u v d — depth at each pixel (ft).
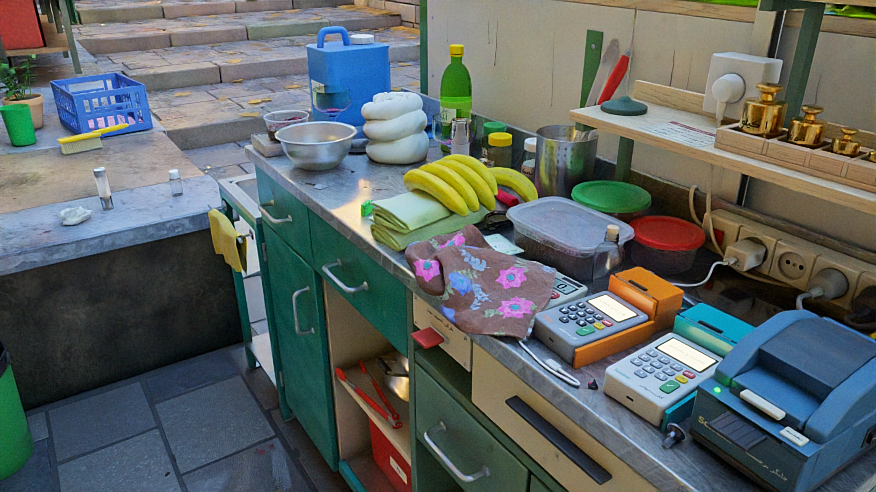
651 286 2.651
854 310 2.470
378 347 5.065
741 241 2.947
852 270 2.610
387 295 3.538
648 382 2.192
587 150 3.608
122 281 6.552
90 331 6.558
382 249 3.344
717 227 3.101
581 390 2.308
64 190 7.279
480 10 4.731
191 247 6.819
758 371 1.984
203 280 7.044
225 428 6.277
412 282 3.108
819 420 1.761
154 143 8.916
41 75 13.366
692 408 2.170
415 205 3.339
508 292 2.782
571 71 4.114
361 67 5.418
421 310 3.130
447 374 3.150
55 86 9.328
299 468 5.816
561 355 2.474
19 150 8.631
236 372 7.078
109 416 6.430
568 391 2.303
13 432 5.644
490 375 2.735
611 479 2.220
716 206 3.227
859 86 2.717
